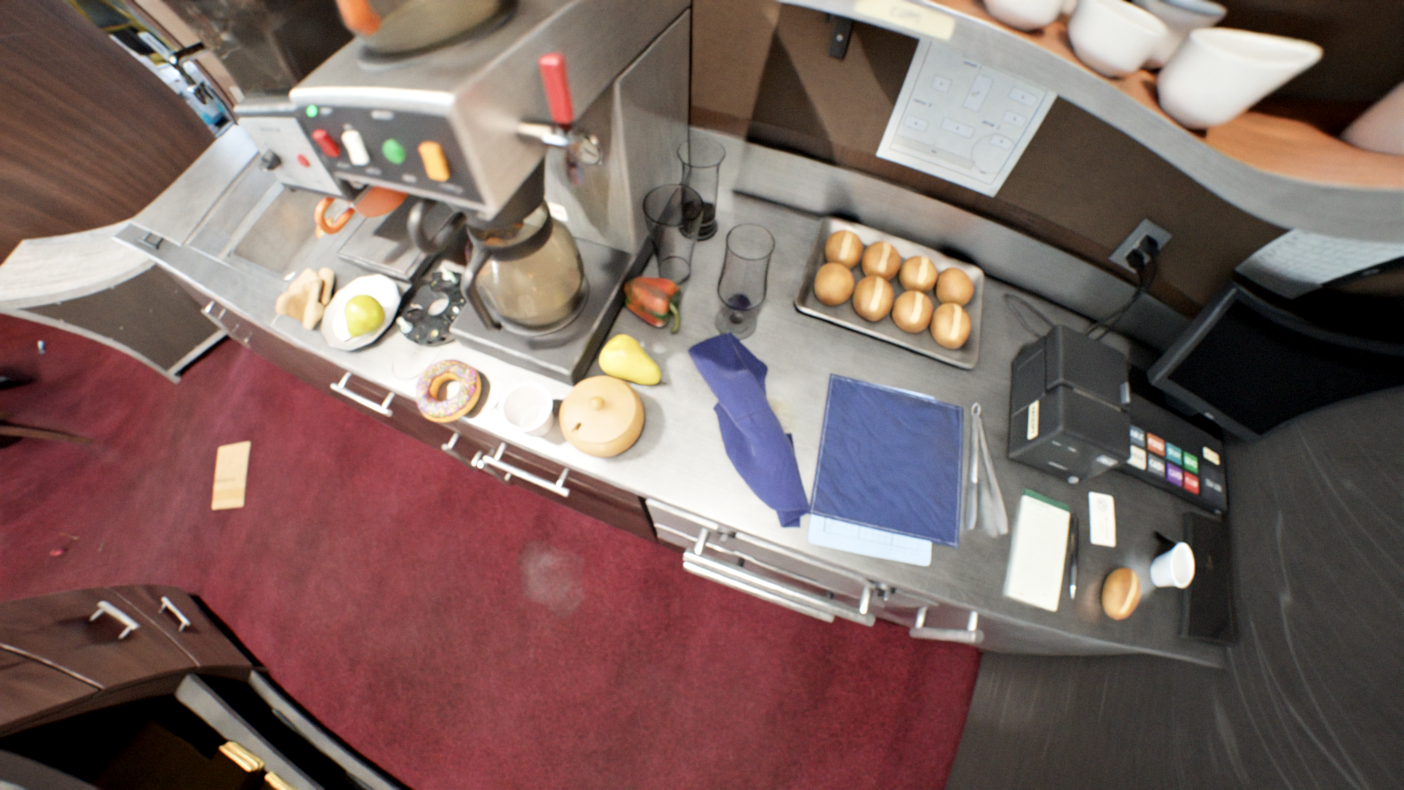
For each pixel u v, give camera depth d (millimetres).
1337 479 474
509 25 324
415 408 881
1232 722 487
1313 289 508
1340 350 436
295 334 743
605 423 620
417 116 295
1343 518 460
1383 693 415
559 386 714
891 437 690
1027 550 614
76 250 1188
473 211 472
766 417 666
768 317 780
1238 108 265
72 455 1447
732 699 1283
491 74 302
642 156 622
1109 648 727
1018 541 620
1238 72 248
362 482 1517
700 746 1221
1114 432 563
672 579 1431
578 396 638
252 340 1254
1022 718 1004
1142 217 600
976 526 637
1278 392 504
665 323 752
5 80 1143
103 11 3270
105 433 1502
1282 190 278
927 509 643
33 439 1476
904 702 1277
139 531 1321
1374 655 422
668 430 689
